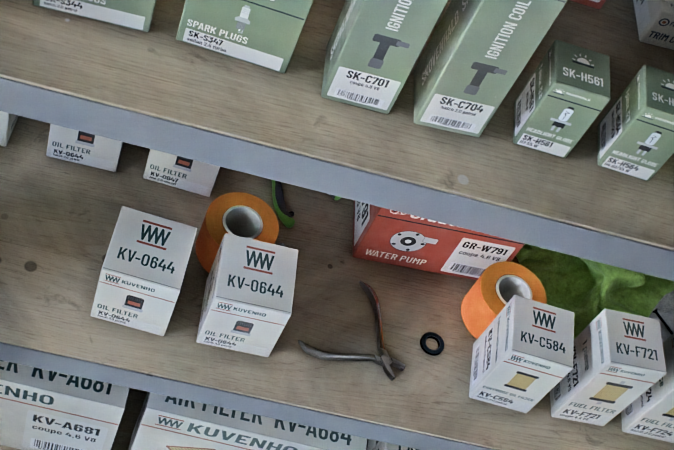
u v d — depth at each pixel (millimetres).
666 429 1367
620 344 1265
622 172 999
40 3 911
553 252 1468
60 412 1490
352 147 928
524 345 1258
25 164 1349
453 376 1358
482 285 1365
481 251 1390
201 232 1322
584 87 922
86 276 1290
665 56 1108
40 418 1513
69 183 1352
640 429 1373
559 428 1360
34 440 1574
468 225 966
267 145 907
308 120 931
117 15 918
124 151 1401
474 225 965
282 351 1309
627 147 973
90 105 884
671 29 1093
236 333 1259
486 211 947
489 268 1383
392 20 870
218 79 927
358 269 1404
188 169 1359
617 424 1387
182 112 898
